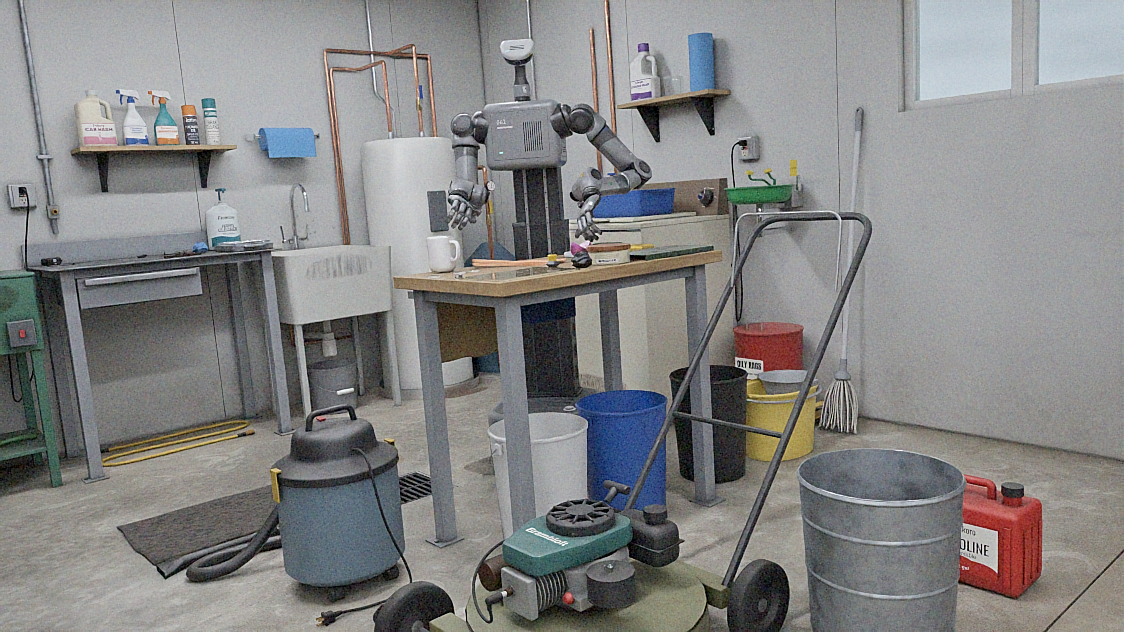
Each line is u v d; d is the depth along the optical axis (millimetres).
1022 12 3012
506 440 2283
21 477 3642
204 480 3428
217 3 4276
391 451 2383
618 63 4471
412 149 4457
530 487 2293
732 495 2873
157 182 4141
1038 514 2099
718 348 3948
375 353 4992
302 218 4643
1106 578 2134
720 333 3951
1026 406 3148
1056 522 2485
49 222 3849
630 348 3708
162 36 4115
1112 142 2817
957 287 3280
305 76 4604
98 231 3983
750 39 3830
